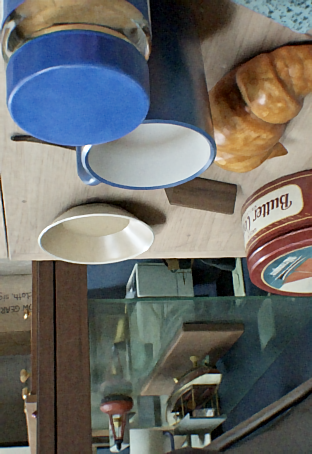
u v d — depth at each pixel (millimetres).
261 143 559
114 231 779
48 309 995
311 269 735
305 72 531
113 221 759
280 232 694
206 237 818
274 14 477
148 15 414
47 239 752
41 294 1003
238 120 544
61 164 667
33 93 387
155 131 530
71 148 631
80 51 372
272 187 714
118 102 398
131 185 512
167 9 486
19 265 3094
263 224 712
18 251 818
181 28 486
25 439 3342
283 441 110
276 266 723
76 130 418
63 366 963
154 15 480
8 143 633
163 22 480
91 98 393
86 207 719
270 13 476
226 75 561
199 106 465
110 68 374
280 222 697
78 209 719
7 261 3052
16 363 3479
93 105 399
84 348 976
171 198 689
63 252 780
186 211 761
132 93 392
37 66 373
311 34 537
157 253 846
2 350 3257
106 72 375
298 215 689
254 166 600
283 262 716
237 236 821
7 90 390
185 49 479
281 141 658
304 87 537
